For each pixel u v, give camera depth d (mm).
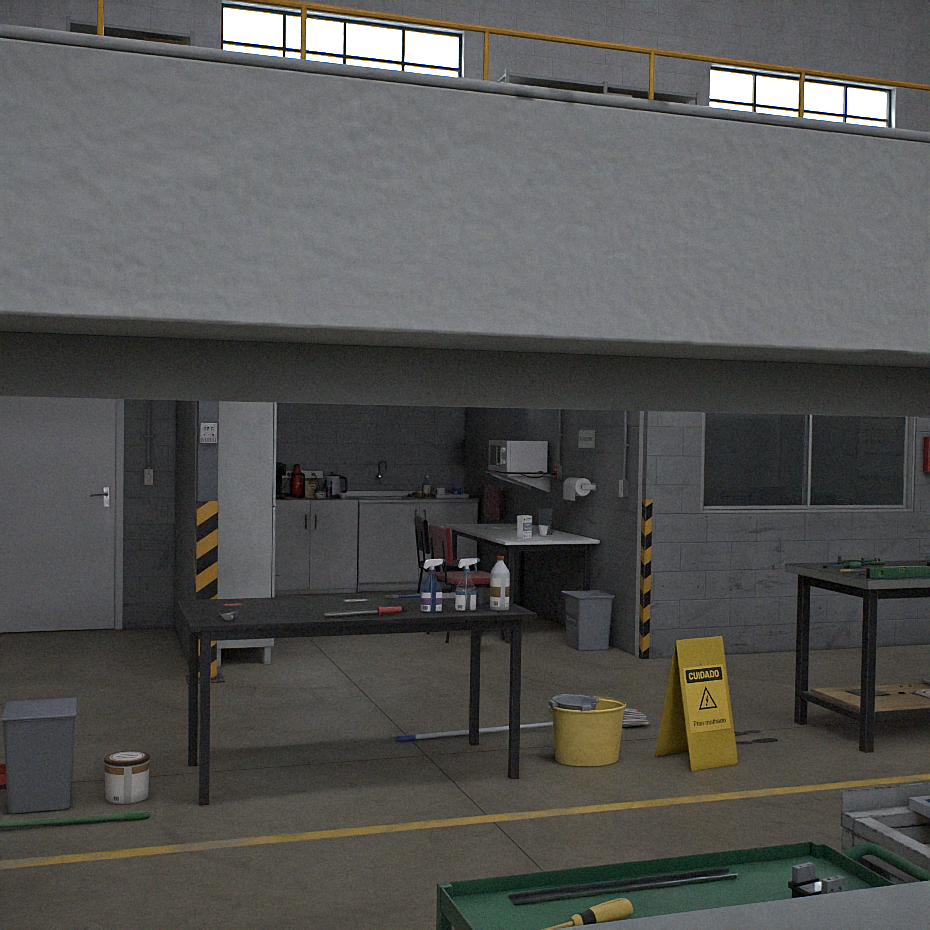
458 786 4976
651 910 1871
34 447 8408
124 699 6444
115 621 8616
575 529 8938
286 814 4580
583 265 138
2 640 8119
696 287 143
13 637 8238
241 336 508
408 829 4431
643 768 5288
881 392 643
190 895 3777
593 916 1798
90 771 5102
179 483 8312
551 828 4470
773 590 8143
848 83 12934
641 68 12068
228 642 7360
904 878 2173
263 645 7431
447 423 11534
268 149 126
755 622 8106
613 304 139
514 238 135
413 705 6417
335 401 547
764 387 620
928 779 5191
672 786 5027
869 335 151
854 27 12863
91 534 8552
